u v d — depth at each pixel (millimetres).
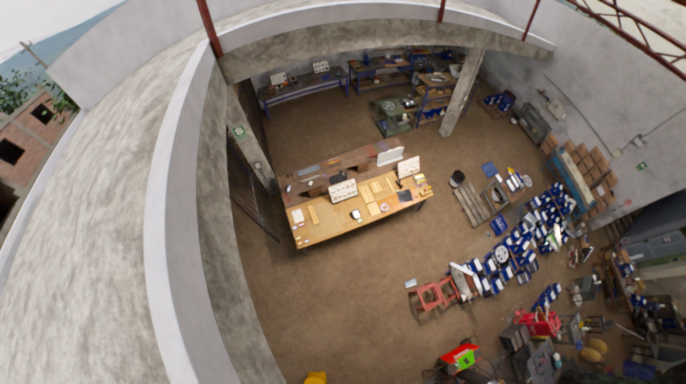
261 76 4932
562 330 2154
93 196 916
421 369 2671
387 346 2991
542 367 1554
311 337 3116
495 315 3004
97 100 2310
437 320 3157
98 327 433
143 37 2175
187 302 509
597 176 2791
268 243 3989
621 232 2679
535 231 3150
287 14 1649
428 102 4802
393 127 5176
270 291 3532
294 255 3878
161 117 1273
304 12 1697
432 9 1979
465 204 4140
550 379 1347
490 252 3696
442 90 4641
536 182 4472
